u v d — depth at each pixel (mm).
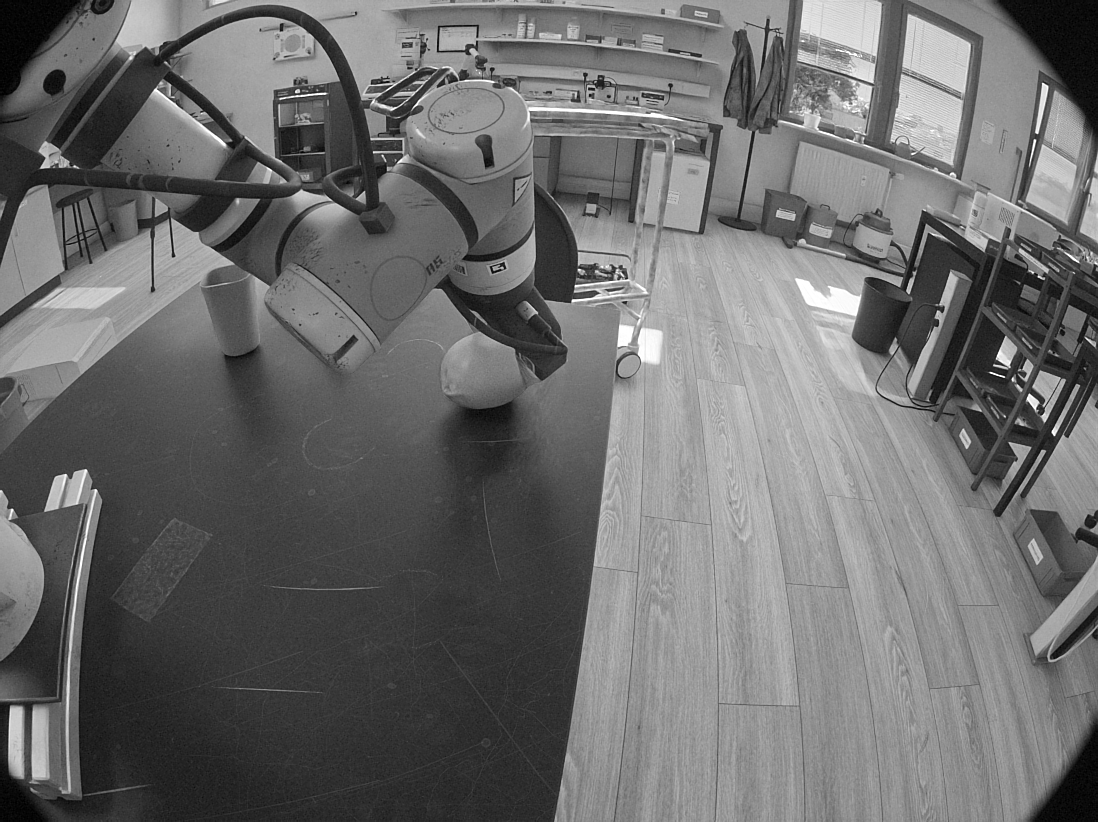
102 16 89
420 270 256
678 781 896
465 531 422
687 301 2607
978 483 1585
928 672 1051
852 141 3348
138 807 208
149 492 418
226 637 322
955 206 3482
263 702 290
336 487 448
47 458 433
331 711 293
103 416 497
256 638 326
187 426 495
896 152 3326
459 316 701
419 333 661
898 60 2923
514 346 374
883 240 3514
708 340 2298
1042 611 1151
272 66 3740
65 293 2581
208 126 4050
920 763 857
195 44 3566
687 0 3086
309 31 169
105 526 379
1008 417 1542
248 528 402
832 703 1016
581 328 694
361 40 3580
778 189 3884
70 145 172
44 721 199
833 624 1192
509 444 507
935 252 2105
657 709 1028
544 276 1032
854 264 3551
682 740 969
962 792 769
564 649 345
